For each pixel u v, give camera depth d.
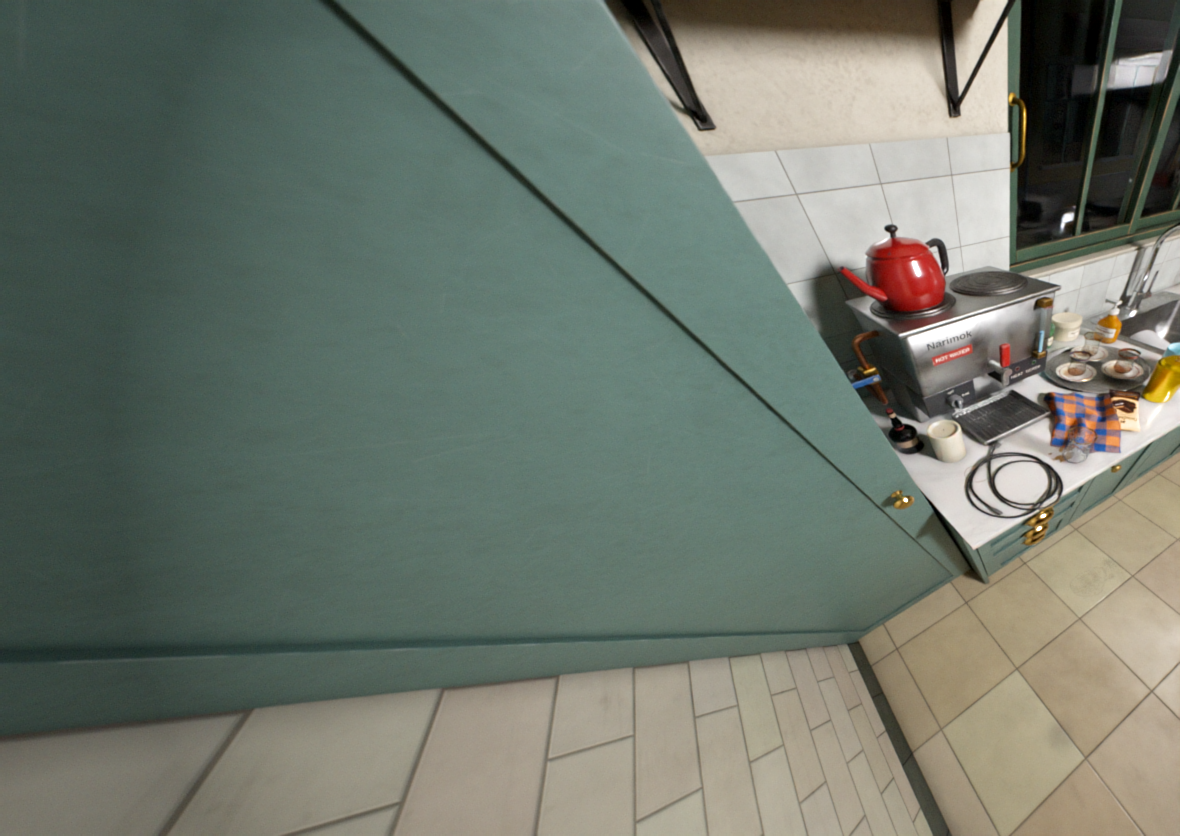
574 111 0.127
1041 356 0.706
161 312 0.117
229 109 0.100
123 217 0.103
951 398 0.666
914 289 0.496
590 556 0.290
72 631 0.160
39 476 0.127
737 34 0.387
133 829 0.179
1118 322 0.982
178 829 0.187
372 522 0.191
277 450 0.153
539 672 0.355
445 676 0.292
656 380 0.217
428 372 0.161
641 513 0.286
